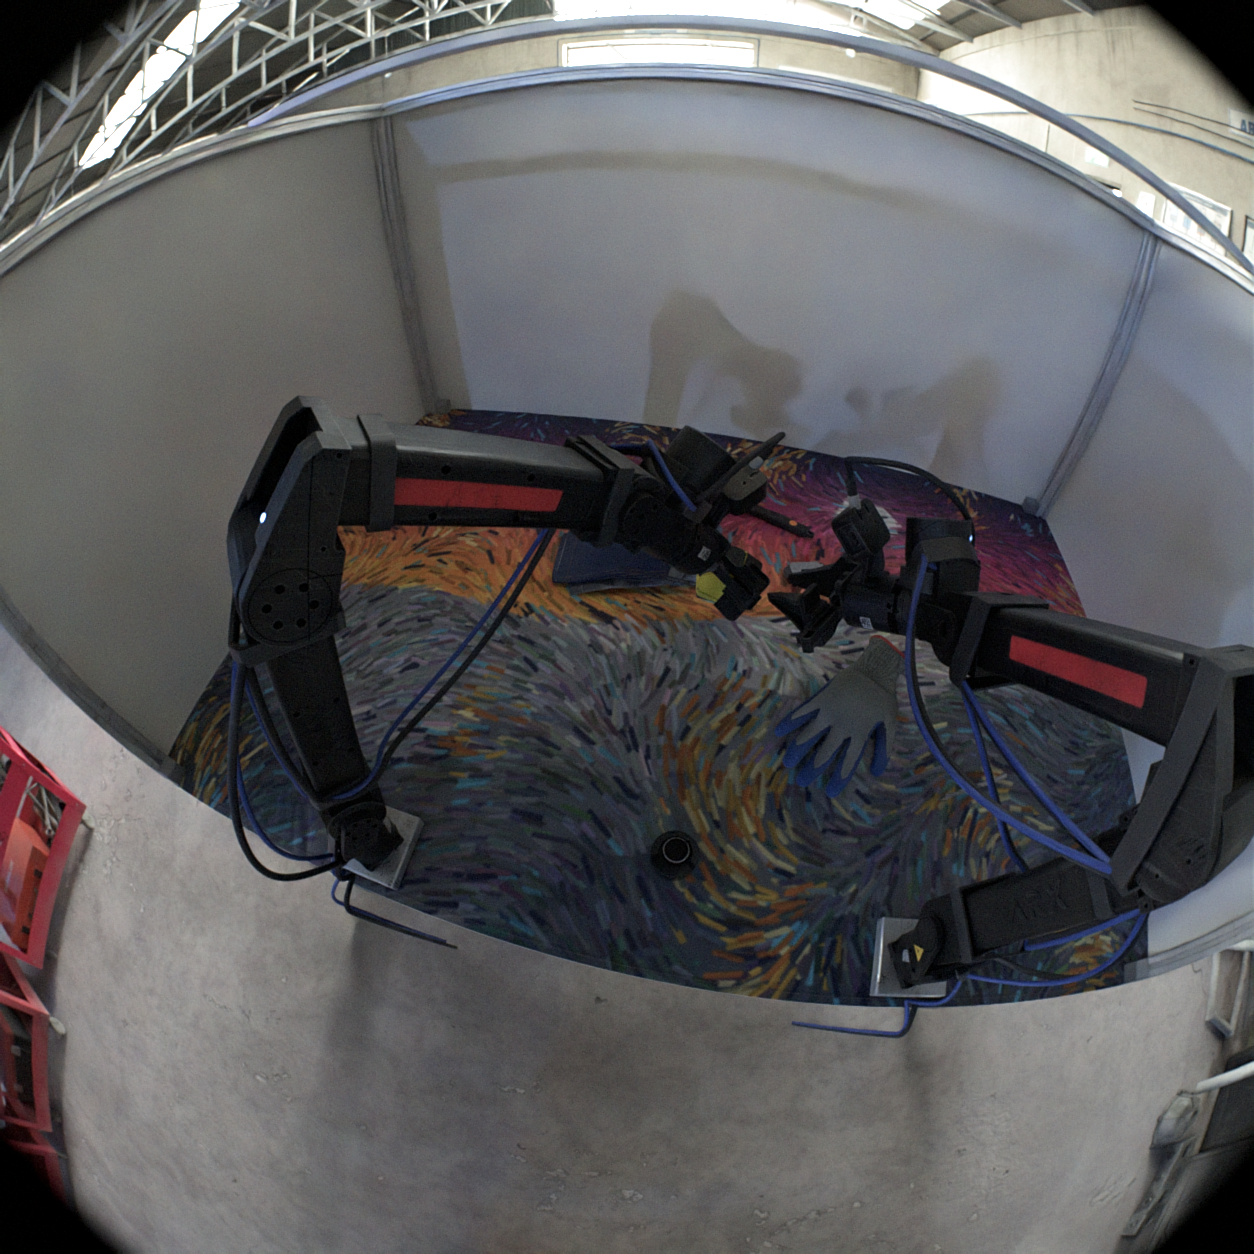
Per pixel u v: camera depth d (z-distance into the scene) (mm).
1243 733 143
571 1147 760
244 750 576
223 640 661
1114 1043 714
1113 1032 739
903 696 643
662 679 660
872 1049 881
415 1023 921
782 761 585
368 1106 768
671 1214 645
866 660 652
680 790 569
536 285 843
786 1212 626
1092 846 190
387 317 858
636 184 664
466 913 478
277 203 487
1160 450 526
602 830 540
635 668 670
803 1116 794
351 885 460
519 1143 759
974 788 263
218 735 586
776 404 939
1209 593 422
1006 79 2280
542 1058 896
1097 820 510
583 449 373
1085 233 470
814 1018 945
